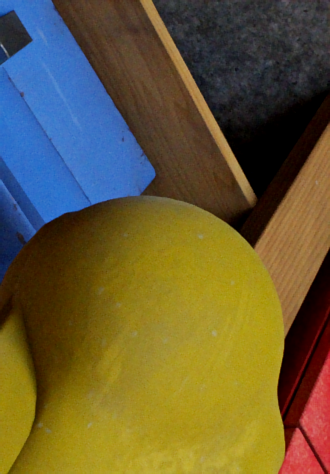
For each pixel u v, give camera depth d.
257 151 1.291
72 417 0.054
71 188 0.882
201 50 1.240
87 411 0.054
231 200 0.977
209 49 1.234
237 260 0.057
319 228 0.997
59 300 0.056
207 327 0.055
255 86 1.237
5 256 0.882
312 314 0.941
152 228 0.057
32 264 0.059
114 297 0.055
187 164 0.975
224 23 1.205
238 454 0.060
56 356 0.055
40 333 0.056
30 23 0.896
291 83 1.213
